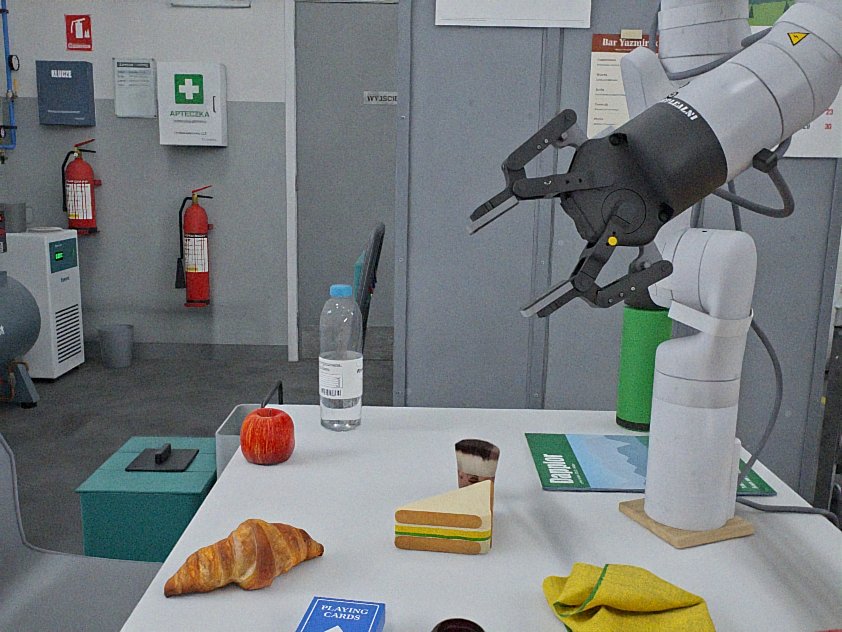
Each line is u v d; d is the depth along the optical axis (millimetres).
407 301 1631
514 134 1569
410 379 1662
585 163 549
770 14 1522
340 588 768
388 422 1274
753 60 542
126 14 4375
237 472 1054
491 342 1647
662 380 880
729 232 839
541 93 1554
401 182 1582
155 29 4390
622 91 1552
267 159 4520
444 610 733
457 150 1575
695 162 528
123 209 4573
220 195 4558
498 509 954
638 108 604
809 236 1606
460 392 1667
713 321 827
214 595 751
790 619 729
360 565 813
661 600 712
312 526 899
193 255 4463
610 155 550
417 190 1589
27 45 4406
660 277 552
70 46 4405
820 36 534
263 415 1097
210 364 4628
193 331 4705
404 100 1553
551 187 542
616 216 542
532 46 1538
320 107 4482
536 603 748
